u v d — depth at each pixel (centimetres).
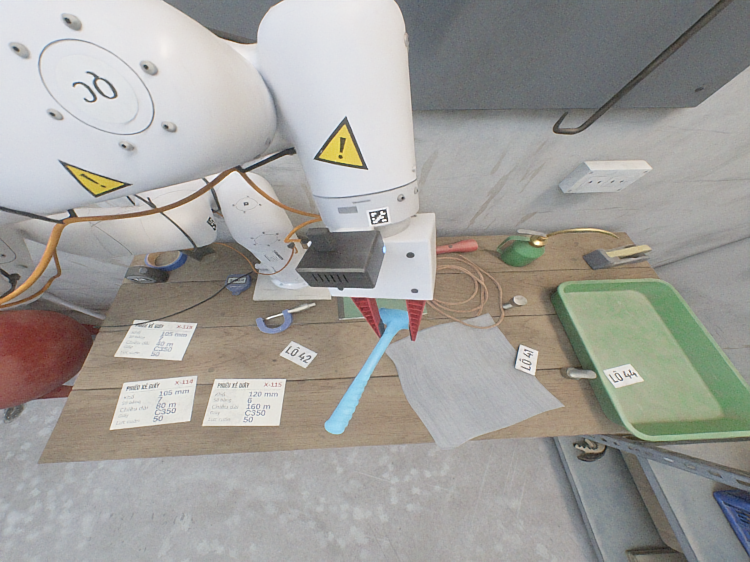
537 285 67.2
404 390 54.0
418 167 50.3
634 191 60.6
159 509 104.5
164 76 8.2
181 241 36.3
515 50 30.2
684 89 35.6
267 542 100.1
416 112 39.2
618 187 54.5
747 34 29.6
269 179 51.8
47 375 94.4
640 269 70.1
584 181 52.1
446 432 50.3
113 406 51.9
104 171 10.1
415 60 30.8
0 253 26.0
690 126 43.7
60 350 98.3
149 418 50.8
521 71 32.5
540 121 41.6
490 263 70.5
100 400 52.4
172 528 101.7
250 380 54.6
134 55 7.7
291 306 63.3
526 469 112.7
